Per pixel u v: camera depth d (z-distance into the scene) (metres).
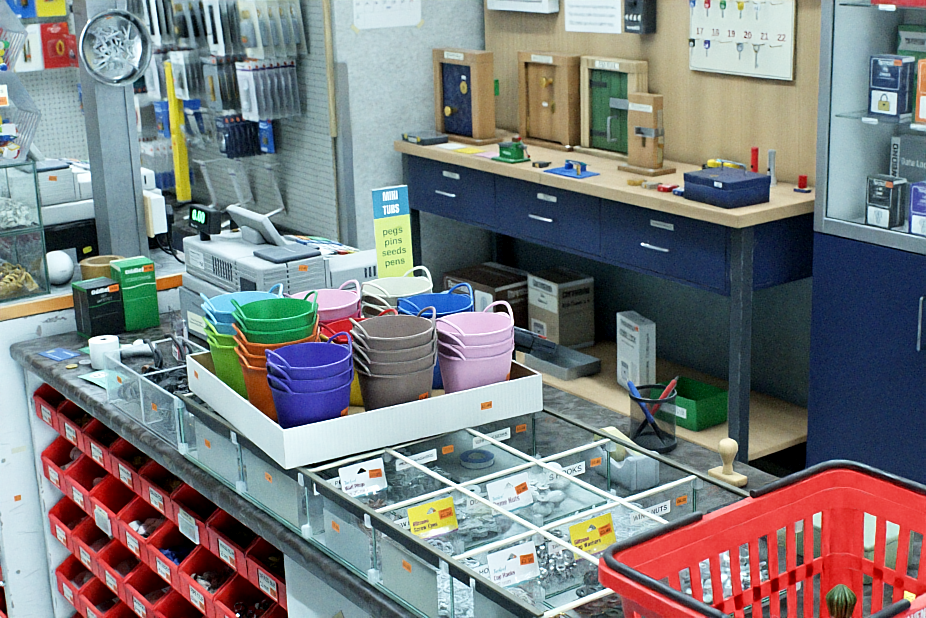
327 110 5.452
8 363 3.266
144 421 2.714
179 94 6.005
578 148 5.061
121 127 3.409
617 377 4.940
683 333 5.093
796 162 4.406
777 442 4.372
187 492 2.688
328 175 5.540
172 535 2.860
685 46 4.704
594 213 4.593
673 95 4.793
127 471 2.849
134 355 3.111
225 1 5.630
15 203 3.319
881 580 1.779
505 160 4.927
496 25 5.518
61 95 7.181
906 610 1.456
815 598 1.958
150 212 3.463
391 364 2.224
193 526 2.600
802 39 4.295
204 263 3.133
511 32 5.449
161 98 6.702
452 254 5.852
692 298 5.021
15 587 3.390
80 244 3.584
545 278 5.296
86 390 2.898
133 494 3.127
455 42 5.645
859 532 1.801
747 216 4.058
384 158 5.568
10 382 3.279
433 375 2.448
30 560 3.398
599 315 5.463
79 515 3.392
